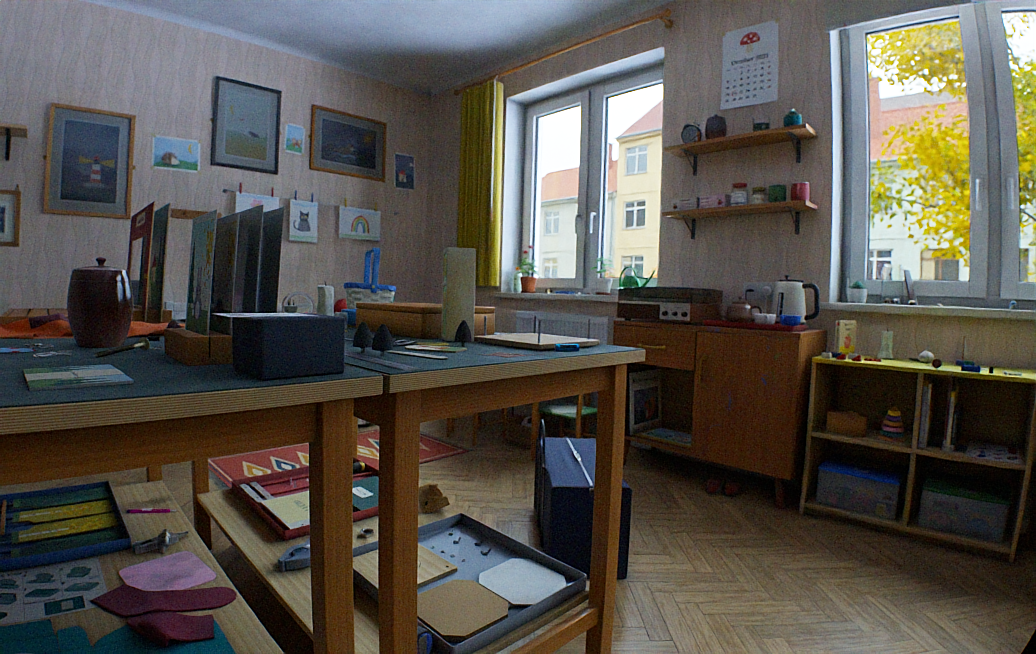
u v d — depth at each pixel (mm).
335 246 4071
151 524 1404
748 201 2631
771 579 1599
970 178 2073
